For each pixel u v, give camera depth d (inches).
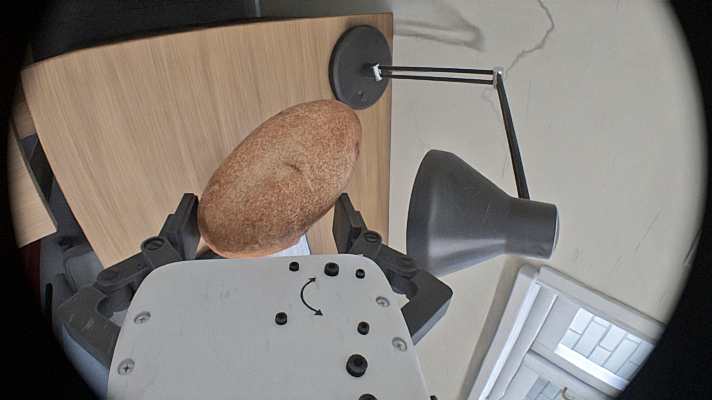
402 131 29.50
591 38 15.82
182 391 2.73
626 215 17.28
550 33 17.39
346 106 7.90
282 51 19.74
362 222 7.15
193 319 3.57
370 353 3.54
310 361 3.28
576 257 20.64
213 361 3.09
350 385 3.10
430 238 10.29
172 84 15.90
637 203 16.59
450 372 37.32
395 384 3.23
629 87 15.17
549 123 19.30
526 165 21.47
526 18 18.11
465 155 25.11
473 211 10.39
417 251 10.58
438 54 23.76
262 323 3.66
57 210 34.80
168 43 15.07
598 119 16.98
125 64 14.01
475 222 10.33
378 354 3.55
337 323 3.85
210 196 6.32
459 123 24.51
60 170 13.28
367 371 3.30
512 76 20.10
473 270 28.70
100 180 14.79
